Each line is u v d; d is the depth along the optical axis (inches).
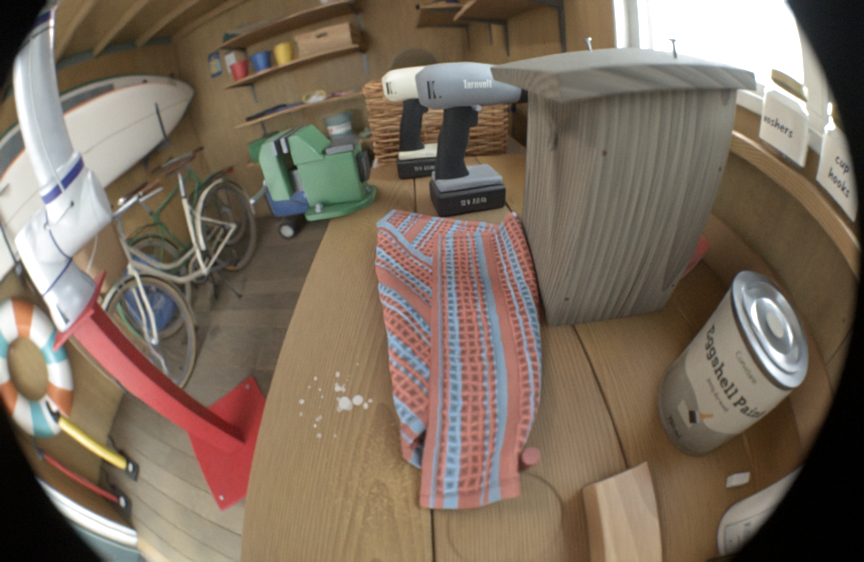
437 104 12.89
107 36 20.20
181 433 32.46
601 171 5.71
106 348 14.77
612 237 6.82
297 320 11.16
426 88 12.32
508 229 13.16
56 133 5.95
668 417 4.96
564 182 7.55
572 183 6.98
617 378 7.08
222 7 50.41
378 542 4.25
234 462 29.89
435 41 68.26
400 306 10.18
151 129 44.98
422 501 5.14
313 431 7.15
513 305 10.01
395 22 64.17
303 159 16.45
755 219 6.28
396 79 17.39
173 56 56.06
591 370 7.63
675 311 8.39
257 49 64.38
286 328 55.43
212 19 53.37
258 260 78.20
